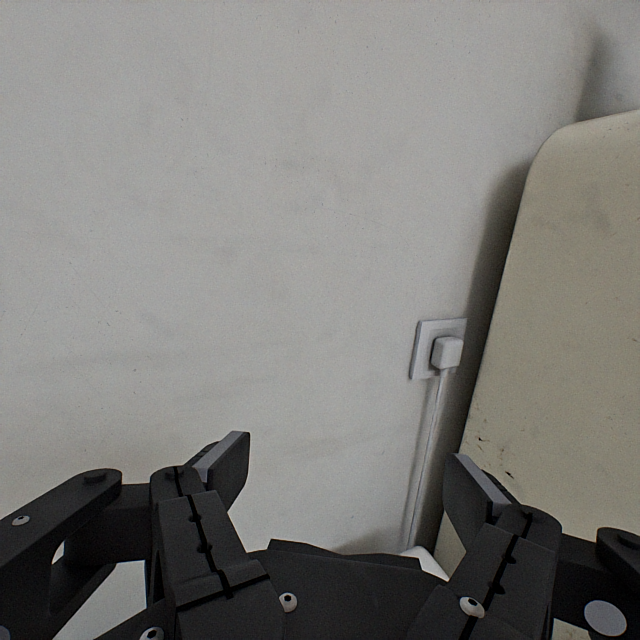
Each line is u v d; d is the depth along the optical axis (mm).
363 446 450
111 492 81
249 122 267
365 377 411
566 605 72
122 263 259
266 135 275
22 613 58
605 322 302
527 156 414
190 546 54
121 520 80
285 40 260
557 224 333
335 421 413
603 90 437
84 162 230
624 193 283
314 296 343
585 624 71
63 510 69
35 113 212
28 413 263
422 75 319
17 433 264
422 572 61
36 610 61
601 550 73
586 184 308
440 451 536
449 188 376
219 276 295
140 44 223
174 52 232
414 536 585
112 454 303
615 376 298
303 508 437
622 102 461
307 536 458
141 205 252
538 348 358
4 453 264
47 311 247
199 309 296
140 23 220
